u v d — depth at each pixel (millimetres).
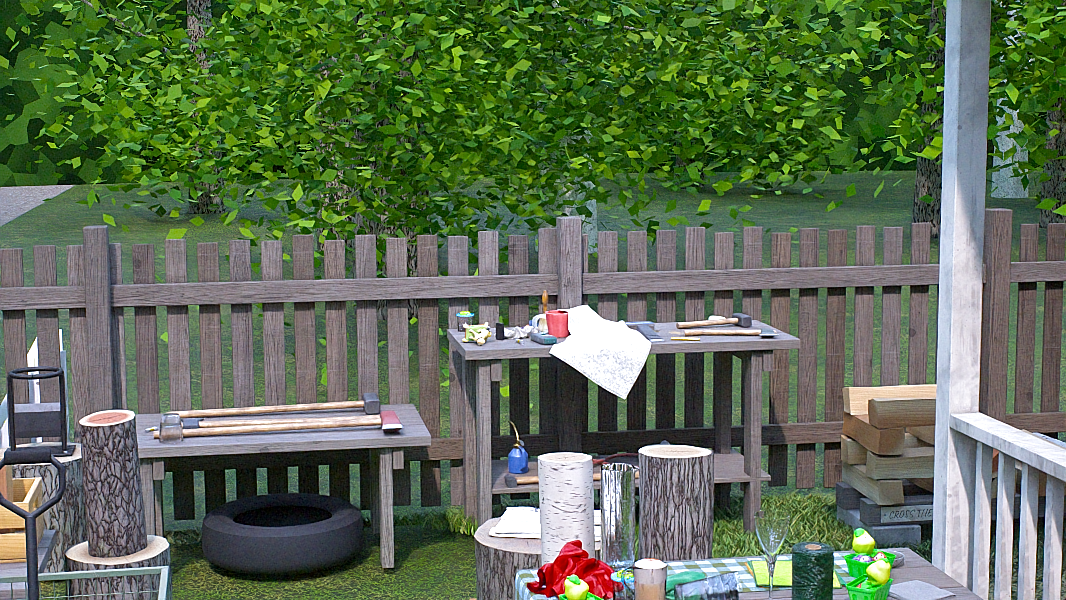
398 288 6566
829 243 6905
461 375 6696
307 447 5895
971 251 4362
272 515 6480
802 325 6930
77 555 4816
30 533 3301
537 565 5035
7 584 4319
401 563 6197
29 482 4784
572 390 6695
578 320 6351
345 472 6661
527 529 5215
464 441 6559
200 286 6427
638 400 6843
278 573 5932
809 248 6892
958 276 4364
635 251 6760
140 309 6435
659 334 6399
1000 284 6970
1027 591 4072
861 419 6321
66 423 6095
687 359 6859
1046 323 7127
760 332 6339
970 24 4282
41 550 4639
